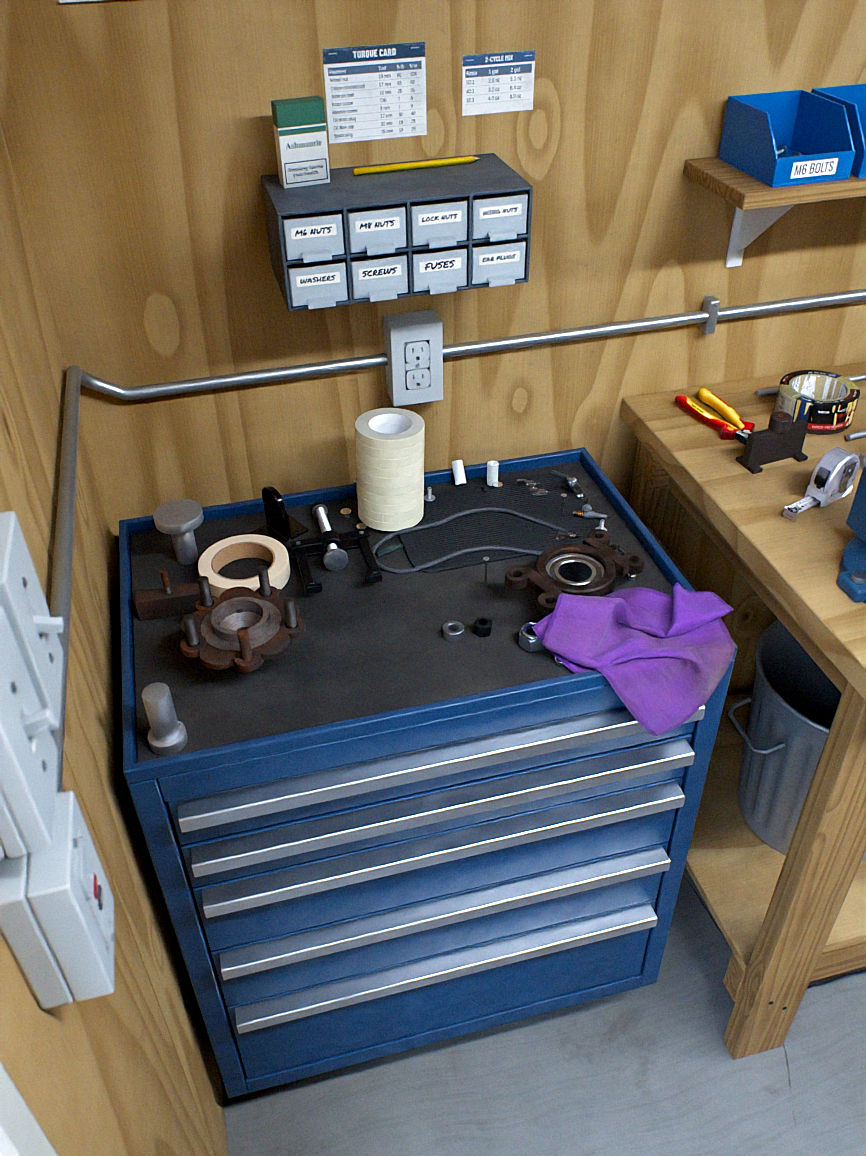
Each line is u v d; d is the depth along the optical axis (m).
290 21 1.068
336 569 1.242
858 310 1.494
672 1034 1.612
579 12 1.137
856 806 1.190
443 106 1.162
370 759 1.053
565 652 1.082
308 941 1.205
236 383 1.284
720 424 1.376
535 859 1.248
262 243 1.205
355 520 1.332
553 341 1.367
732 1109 1.518
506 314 1.347
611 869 1.277
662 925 1.432
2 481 0.759
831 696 1.706
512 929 1.337
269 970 1.247
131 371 1.261
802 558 1.151
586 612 1.097
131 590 1.229
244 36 1.066
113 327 1.221
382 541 1.284
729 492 1.265
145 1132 0.870
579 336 1.372
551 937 1.348
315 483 1.434
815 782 1.190
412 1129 1.505
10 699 0.488
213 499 1.407
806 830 1.230
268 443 1.375
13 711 0.489
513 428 1.464
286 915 1.185
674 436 1.381
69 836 0.571
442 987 1.384
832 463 1.205
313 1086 1.559
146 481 1.362
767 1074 1.558
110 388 1.246
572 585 1.131
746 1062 1.573
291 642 1.138
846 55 1.249
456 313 1.327
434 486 1.395
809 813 1.216
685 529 1.680
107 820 0.952
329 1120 1.518
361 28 1.090
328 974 1.288
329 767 1.044
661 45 1.183
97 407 1.279
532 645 1.108
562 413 1.470
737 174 1.219
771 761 1.540
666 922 1.430
